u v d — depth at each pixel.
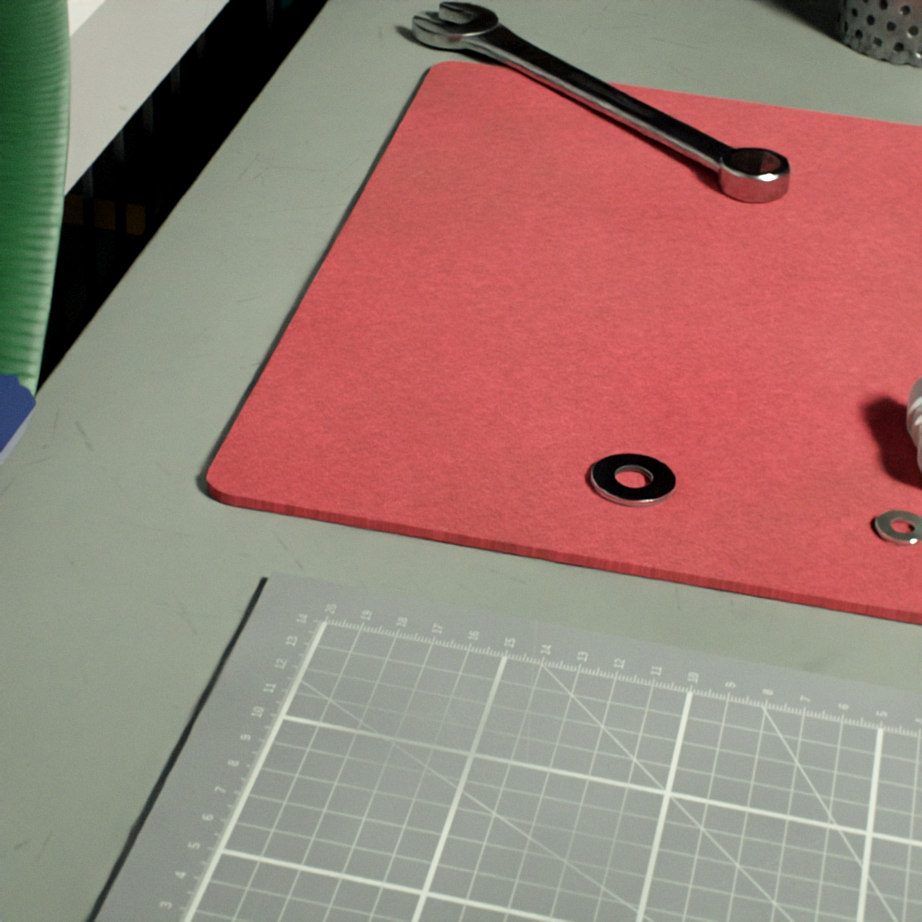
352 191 0.814
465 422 0.682
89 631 0.594
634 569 0.627
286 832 0.530
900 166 0.848
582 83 0.879
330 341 0.717
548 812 0.541
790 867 0.530
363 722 0.565
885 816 0.547
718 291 0.759
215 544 0.629
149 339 0.719
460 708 0.571
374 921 0.508
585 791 0.548
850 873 0.530
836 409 0.700
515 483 0.656
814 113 0.883
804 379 0.714
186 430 0.677
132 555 0.623
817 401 0.704
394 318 0.731
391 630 0.596
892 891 0.526
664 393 0.702
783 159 0.821
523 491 0.653
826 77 0.923
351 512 0.639
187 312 0.735
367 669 0.582
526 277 0.759
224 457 0.658
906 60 0.936
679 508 0.650
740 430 0.687
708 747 0.564
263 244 0.777
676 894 0.520
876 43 0.939
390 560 0.628
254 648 0.587
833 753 0.565
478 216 0.794
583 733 0.566
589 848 0.531
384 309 0.736
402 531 0.637
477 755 0.557
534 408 0.691
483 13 0.935
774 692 0.584
